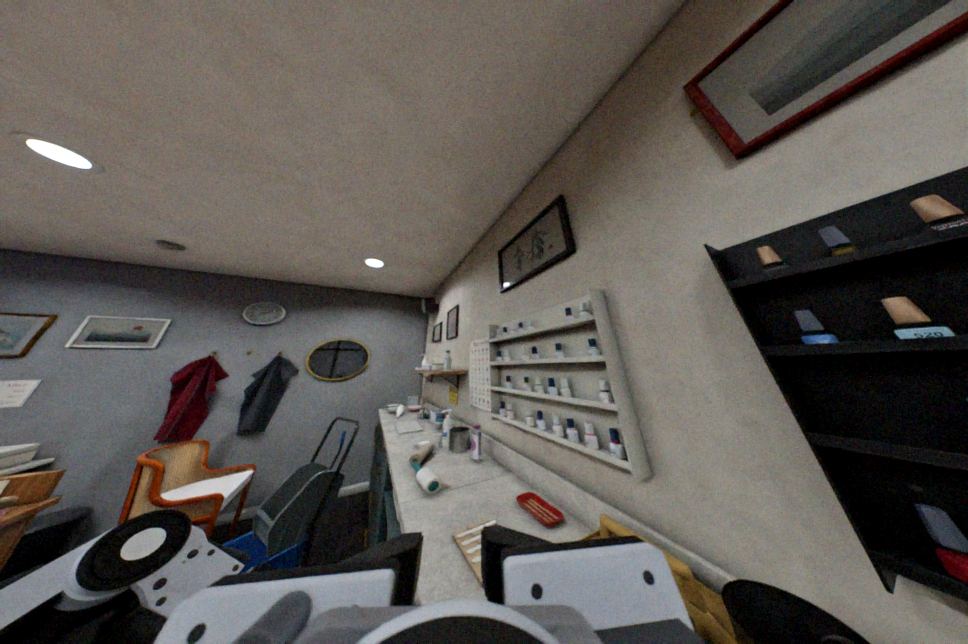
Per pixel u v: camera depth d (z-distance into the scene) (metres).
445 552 0.492
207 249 1.730
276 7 0.583
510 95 0.784
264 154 0.979
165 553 0.185
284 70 0.706
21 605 0.140
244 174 1.077
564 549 0.061
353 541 1.447
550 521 0.577
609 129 0.743
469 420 1.328
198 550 0.199
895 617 0.254
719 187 0.459
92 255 1.783
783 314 0.356
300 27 0.618
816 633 0.224
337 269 2.122
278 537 0.997
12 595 0.140
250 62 0.686
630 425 0.504
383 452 1.420
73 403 1.554
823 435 0.277
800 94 0.377
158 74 0.710
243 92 0.760
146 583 0.170
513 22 0.617
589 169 0.794
